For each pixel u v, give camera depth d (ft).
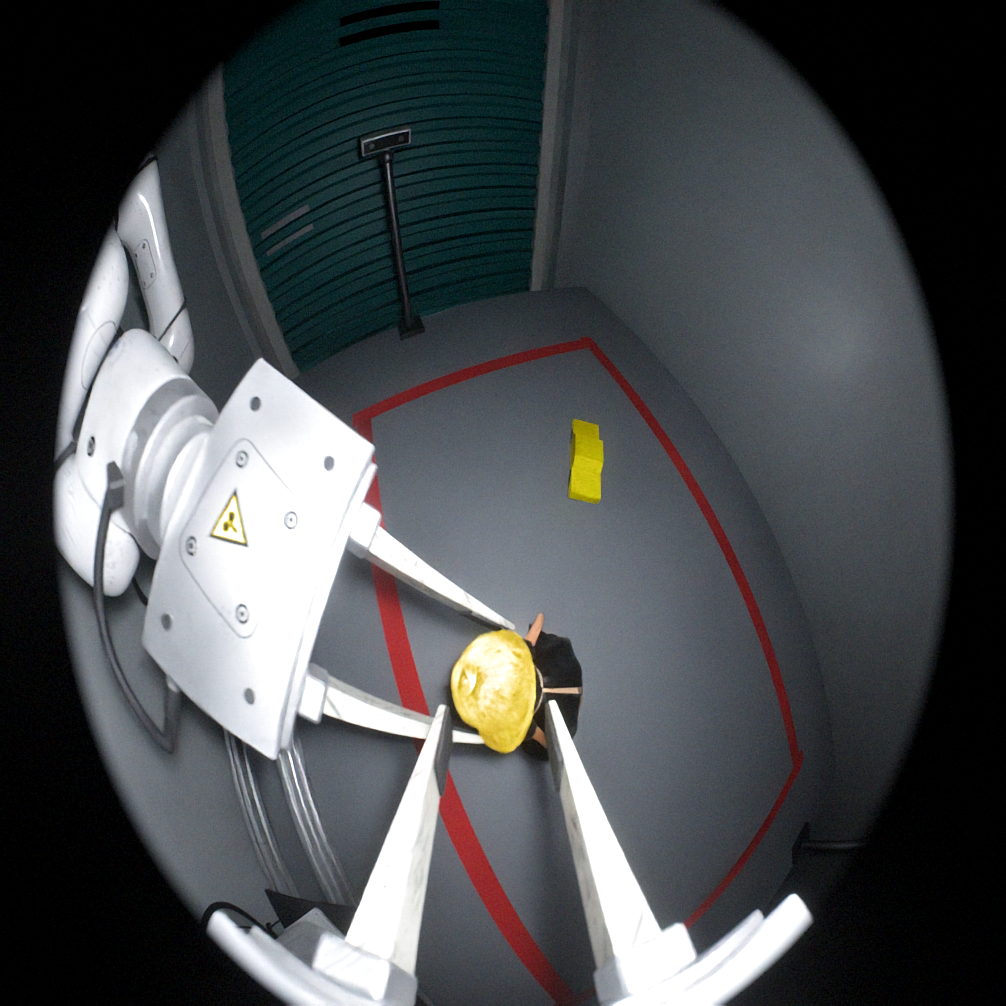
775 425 1.306
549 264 3.007
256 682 0.214
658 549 1.109
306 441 0.335
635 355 1.766
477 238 2.580
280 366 2.300
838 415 0.715
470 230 2.506
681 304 1.809
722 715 0.762
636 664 0.898
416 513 1.148
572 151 1.779
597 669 0.896
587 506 1.192
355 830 0.563
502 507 1.175
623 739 0.775
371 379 1.541
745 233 0.934
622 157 1.504
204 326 0.925
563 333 1.808
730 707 0.770
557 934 0.387
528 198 2.421
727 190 0.864
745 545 1.120
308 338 2.406
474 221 2.424
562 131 1.661
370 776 0.680
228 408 0.249
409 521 1.130
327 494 0.344
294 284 1.859
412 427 1.360
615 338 1.846
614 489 1.237
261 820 0.418
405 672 0.869
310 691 0.271
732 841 0.445
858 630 0.570
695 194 1.133
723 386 1.705
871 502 0.501
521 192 2.305
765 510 1.561
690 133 0.800
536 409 1.438
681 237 1.482
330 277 2.099
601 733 0.792
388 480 1.216
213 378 1.118
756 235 0.856
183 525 0.178
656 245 1.758
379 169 1.550
